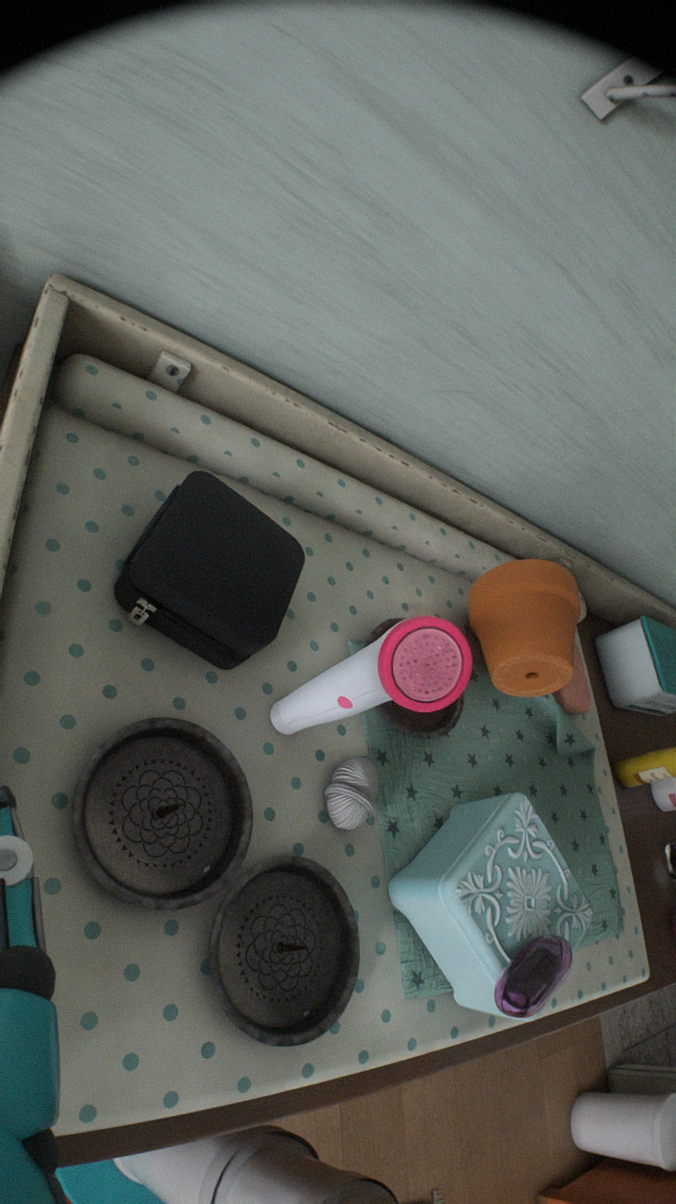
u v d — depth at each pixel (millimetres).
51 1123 87
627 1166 1563
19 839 117
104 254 373
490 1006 403
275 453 485
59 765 320
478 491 638
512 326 449
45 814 306
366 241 381
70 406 395
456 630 299
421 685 298
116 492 404
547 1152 1562
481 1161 1416
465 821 448
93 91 277
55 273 372
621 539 739
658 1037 2096
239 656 392
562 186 346
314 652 468
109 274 388
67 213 344
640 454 592
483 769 548
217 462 459
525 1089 1597
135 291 402
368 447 532
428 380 496
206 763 370
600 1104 1631
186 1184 643
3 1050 87
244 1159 626
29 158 307
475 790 530
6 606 333
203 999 322
